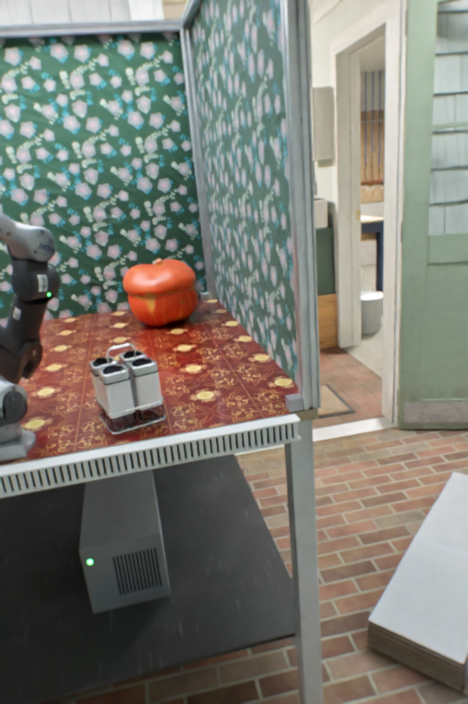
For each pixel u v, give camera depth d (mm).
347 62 3350
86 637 1320
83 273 1928
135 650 1270
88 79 1737
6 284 1880
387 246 2528
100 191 1853
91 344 1587
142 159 1851
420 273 2382
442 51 2173
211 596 1413
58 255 1889
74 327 1805
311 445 1059
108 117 1785
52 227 1855
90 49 1712
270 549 1570
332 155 3597
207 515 1757
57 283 1011
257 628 1300
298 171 871
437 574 1590
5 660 1275
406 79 2136
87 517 1451
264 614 1340
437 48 2166
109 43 1718
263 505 2169
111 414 974
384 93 6582
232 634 1290
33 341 1058
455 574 1583
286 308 1132
